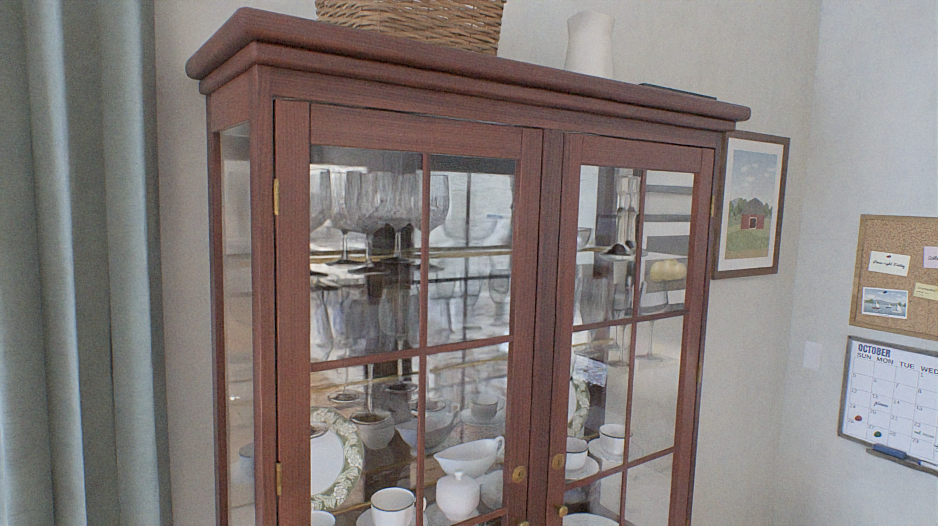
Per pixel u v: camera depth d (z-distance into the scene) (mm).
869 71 2218
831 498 2396
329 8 1030
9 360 888
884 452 2184
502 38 1479
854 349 2290
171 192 1091
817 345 2410
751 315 2310
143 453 1020
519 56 1516
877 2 2187
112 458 1028
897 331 2161
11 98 877
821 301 2395
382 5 945
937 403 2076
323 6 1105
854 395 2297
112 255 987
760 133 2158
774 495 2592
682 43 1882
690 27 1895
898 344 2170
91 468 983
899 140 2147
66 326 945
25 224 904
